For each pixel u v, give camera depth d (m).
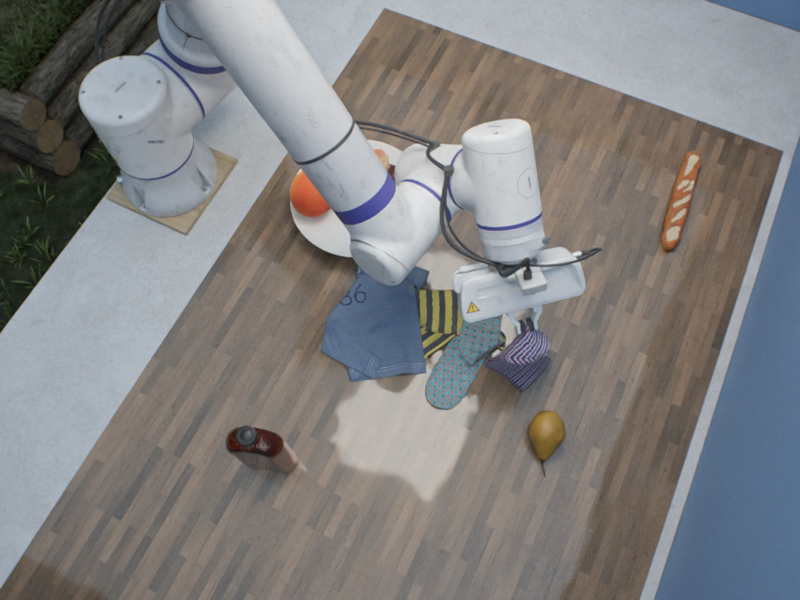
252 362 1.296
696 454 1.214
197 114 1.283
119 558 1.159
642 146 1.478
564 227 1.401
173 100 1.228
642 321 1.316
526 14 1.636
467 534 1.166
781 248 1.272
